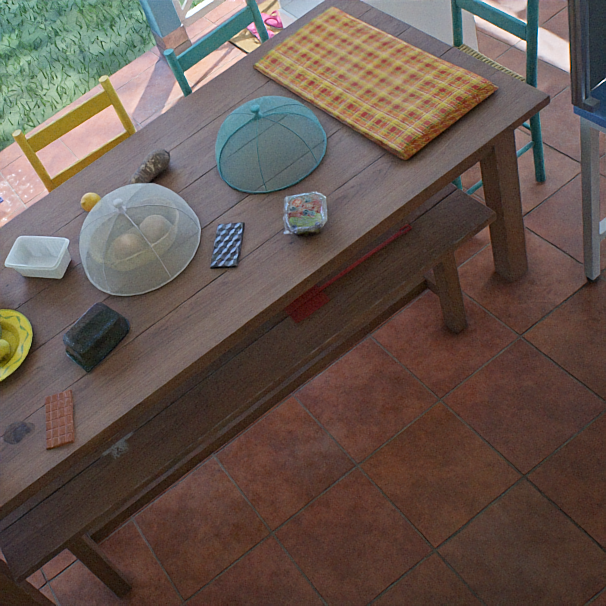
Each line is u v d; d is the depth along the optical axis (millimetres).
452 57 2634
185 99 2963
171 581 2671
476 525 2459
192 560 2687
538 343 2745
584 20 2125
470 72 2534
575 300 2795
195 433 2453
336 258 2311
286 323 2586
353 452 2729
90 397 2287
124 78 4480
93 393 2292
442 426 2681
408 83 2598
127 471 2451
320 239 2357
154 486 2690
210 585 2617
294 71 2827
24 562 2381
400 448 2684
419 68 2624
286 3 3790
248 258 2404
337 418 2824
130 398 2240
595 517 2364
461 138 2412
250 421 2760
